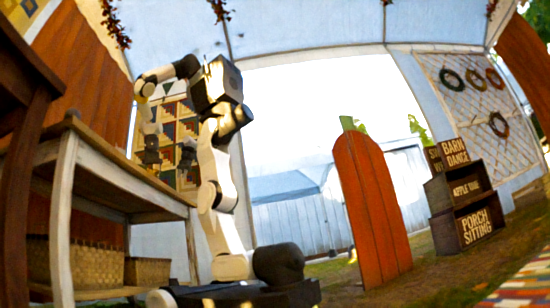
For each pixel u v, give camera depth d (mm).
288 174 6516
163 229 1748
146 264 1108
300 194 6780
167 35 2075
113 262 845
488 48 2319
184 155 1599
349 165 1460
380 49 2367
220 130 1226
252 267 895
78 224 1157
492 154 1659
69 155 583
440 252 1328
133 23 1918
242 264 882
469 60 2152
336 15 2151
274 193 6827
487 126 1896
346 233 7495
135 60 2184
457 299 472
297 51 2349
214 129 1219
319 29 2243
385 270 1205
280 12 2091
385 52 2348
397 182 7931
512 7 1576
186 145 1645
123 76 2015
